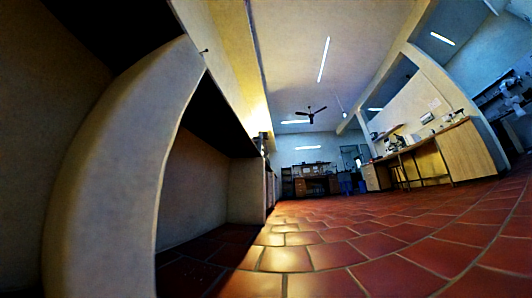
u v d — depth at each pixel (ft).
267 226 3.240
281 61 7.479
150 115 0.498
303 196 12.469
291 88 9.936
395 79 7.675
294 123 15.523
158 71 0.518
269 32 5.569
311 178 13.180
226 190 3.886
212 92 1.450
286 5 4.174
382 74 6.824
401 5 2.798
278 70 8.197
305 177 13.218
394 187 6.646
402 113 5.825
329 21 4.748
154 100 0.518
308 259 1.364
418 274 0.443
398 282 0.490
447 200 1.516
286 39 5.986
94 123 0.301
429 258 0.528
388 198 4.348
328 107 12.351
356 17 4.227
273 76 8.716
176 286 0.634
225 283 0.859
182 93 0.751
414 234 1.091
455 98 2.307
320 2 3.886
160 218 1.354
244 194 3.870
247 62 4.820
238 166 4.348
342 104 11.760
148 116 0.485
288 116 14.007
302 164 15.253
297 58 7.233
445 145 2.513
